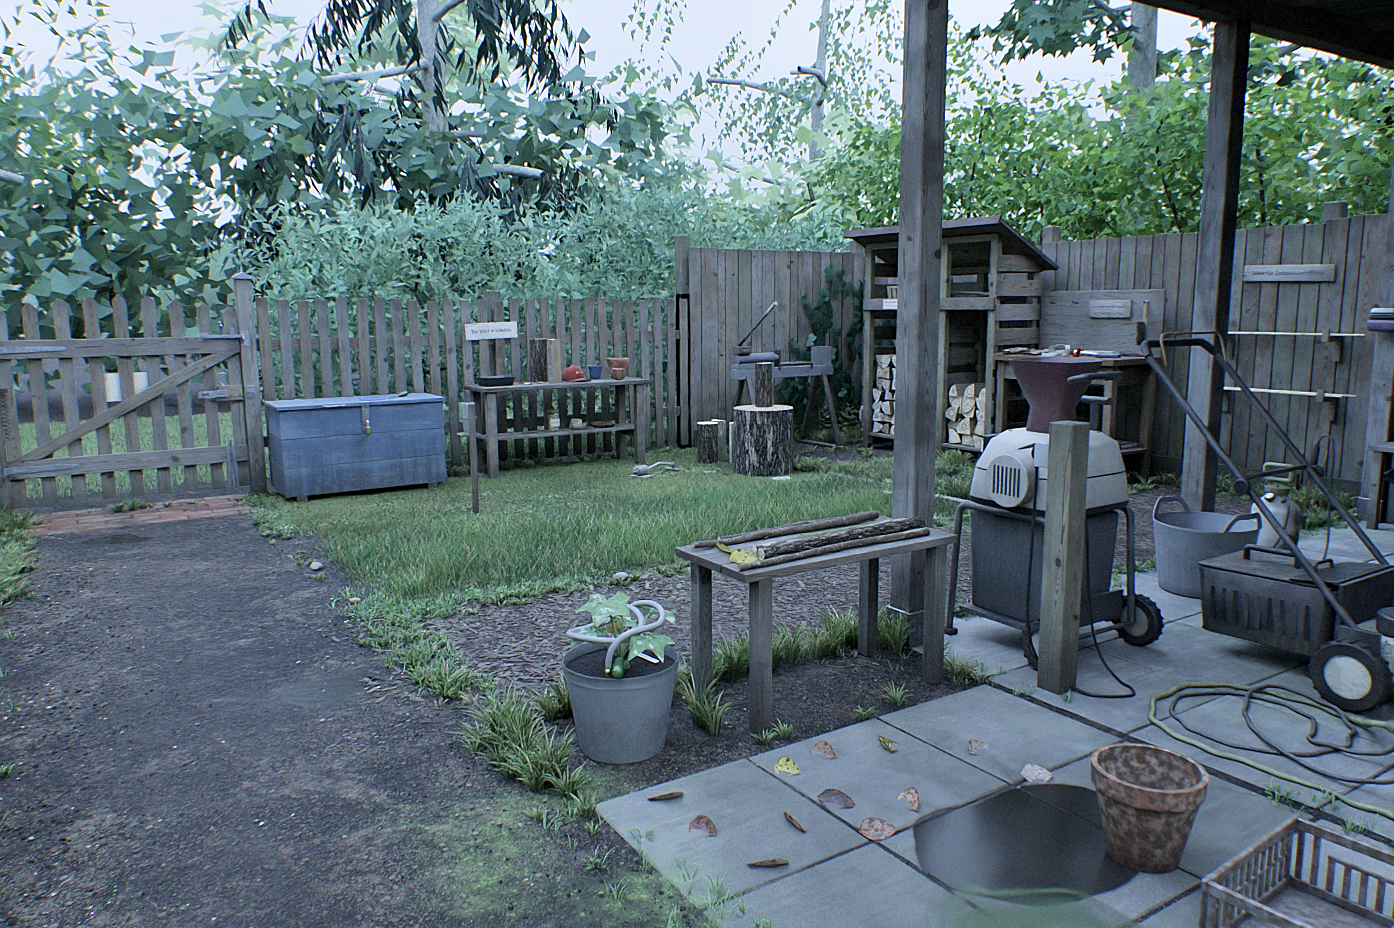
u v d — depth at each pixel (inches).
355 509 220.26
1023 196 298.96
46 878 78.45
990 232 262.02
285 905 74.53
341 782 93.90
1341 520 201.71
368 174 432.96
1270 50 242.24
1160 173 264.99
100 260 473.79
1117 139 275.99
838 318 334.39
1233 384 233.84
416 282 292.12
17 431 212.60
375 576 165.44
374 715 109.30
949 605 133.79
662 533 184.58
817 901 74.38
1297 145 240.43
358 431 232.29
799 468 267.58
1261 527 148.48
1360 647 106.25
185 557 179.83
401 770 96.35
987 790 91.19
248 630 138.55
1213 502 165.18
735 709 110.19
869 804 88.83
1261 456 229.76
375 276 280.13
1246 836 83.05
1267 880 73.31
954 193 326.66
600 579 163.42
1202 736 102.21
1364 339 209.38
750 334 291.39
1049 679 114.13
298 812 88.34
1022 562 125.23
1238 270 230.42
